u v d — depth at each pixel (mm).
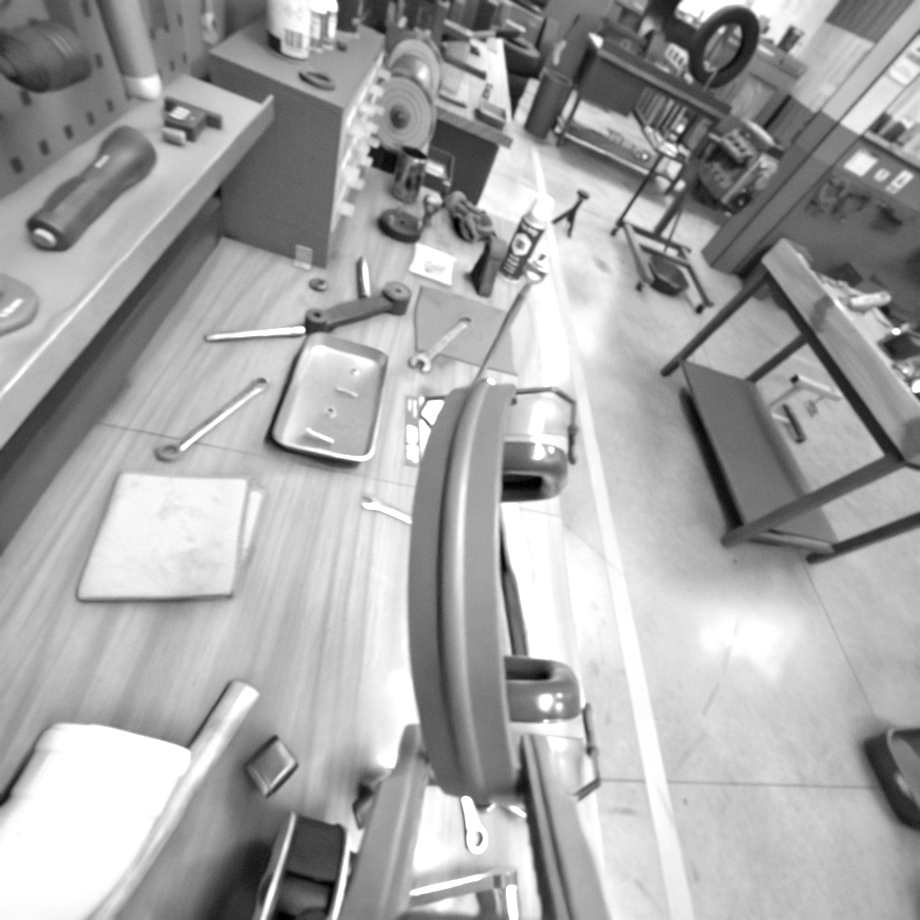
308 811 416
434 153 1572
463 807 454
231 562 505
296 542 555
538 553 670
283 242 837
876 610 2254
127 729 405
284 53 679
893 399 1561
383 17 1918
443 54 1752
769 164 2859
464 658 133
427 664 137
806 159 3572
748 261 4381
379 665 507
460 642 133
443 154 1574
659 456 2365
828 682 1877
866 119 3346
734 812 1434
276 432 592
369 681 495
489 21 2458
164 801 341
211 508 533
